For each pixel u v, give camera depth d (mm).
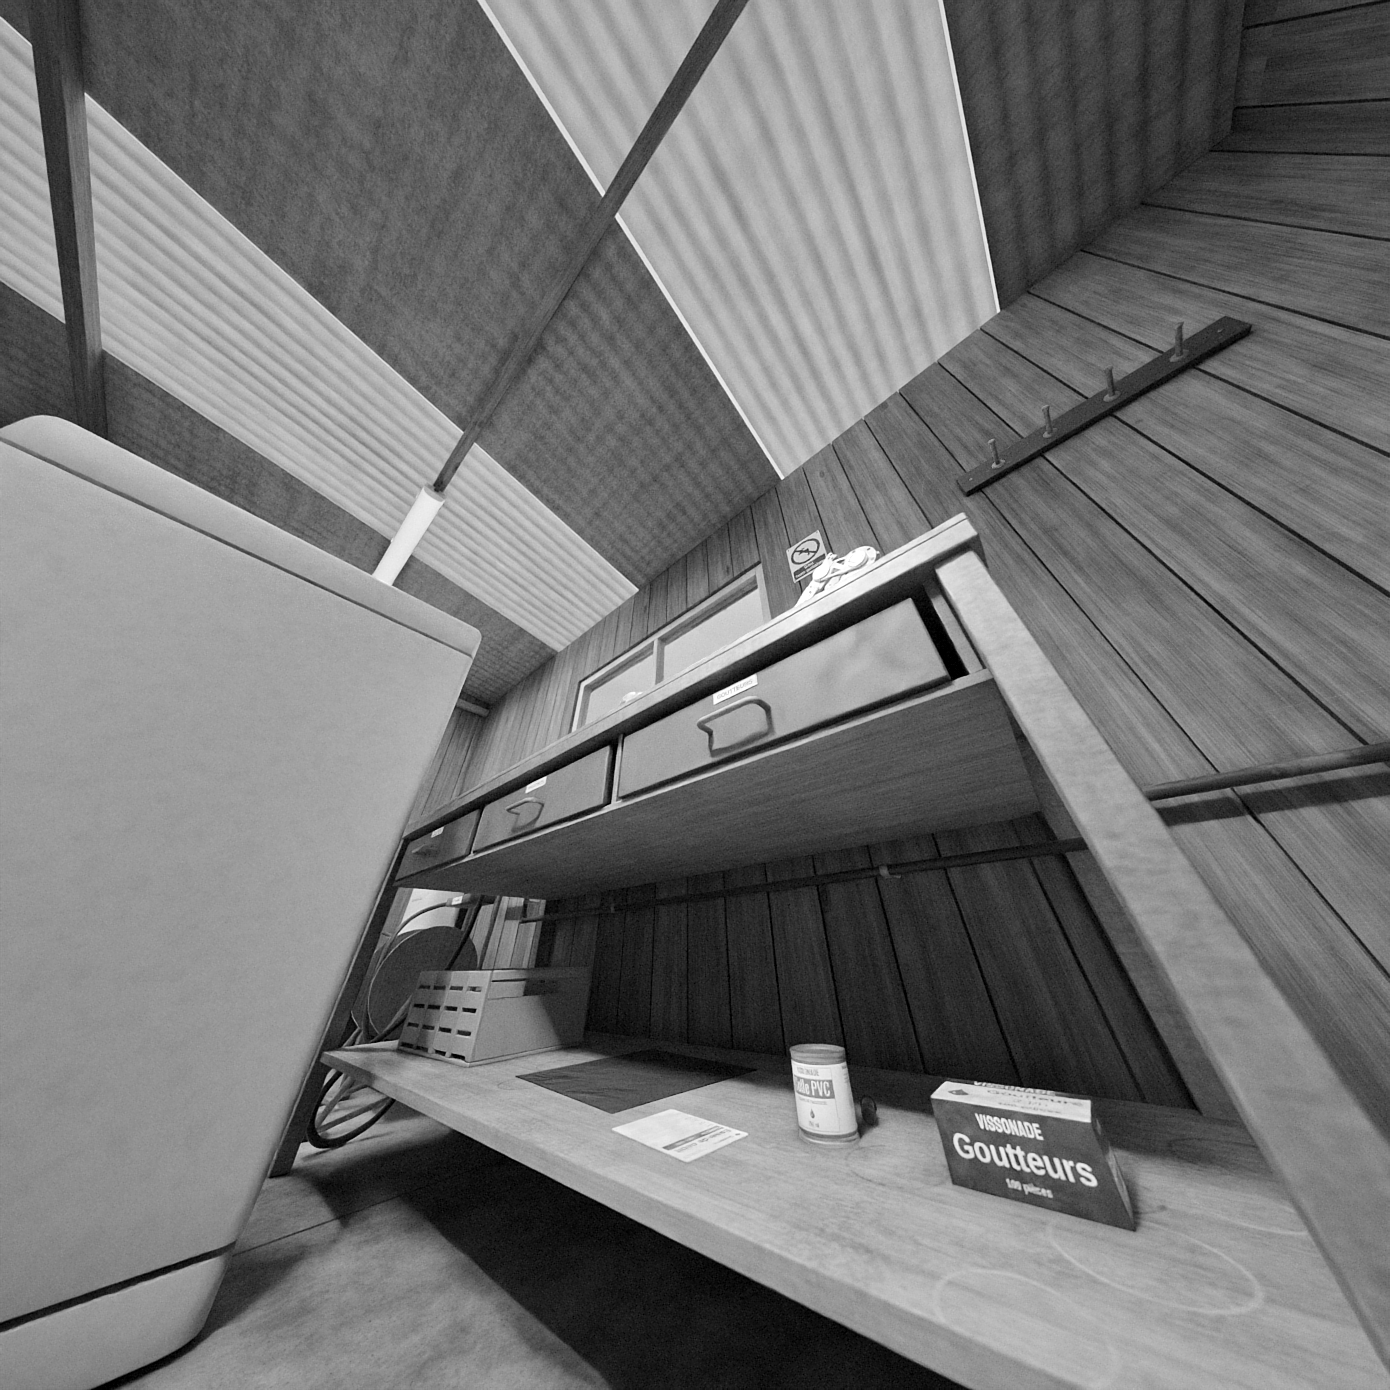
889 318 1465
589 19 1052
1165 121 1122
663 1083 683
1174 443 885
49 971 515
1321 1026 502
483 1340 498
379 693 935
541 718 2619
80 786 586
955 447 1292
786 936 984
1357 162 884
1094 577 877
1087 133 1148
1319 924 532
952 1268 269
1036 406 1158
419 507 1947
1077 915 679
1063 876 710
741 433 1783
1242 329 876
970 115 1133
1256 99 1047
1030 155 1177
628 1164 418
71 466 710
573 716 2345
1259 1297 241
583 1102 602
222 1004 603
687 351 1568
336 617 931
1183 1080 523
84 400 1734
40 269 1471
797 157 1203
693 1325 511
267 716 772
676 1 1021
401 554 2166
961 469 1239
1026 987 682
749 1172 396
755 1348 478
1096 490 951
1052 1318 231
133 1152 509
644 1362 465
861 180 1233
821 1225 316
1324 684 612
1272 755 616
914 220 1284
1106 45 1042
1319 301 822
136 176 1293
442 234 1357
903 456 1433
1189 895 231
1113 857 257
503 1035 892
